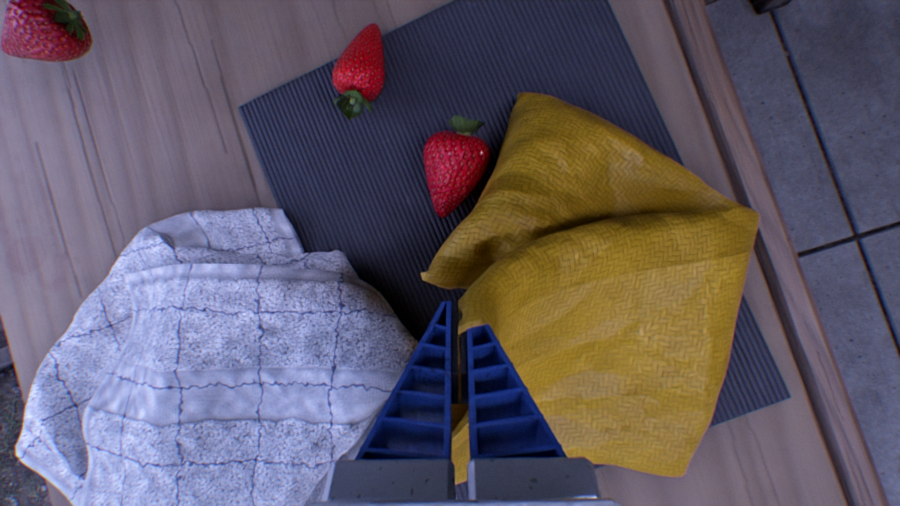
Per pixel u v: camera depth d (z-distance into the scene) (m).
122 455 0.280
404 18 0.315
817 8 1.117
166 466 0.267
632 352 0.247
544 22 0.300
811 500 0.279
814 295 1.106
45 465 0.330
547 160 0.246
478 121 0.275
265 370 0.273
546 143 0.250
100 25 0.342
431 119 0.308
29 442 0.325
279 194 0.320
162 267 0.286
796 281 0.283
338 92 0.316
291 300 0.266
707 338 0.247
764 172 0.288
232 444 0.271
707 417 0.256
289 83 0.320
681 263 0.233
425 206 0.308
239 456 0.269
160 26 0.336
